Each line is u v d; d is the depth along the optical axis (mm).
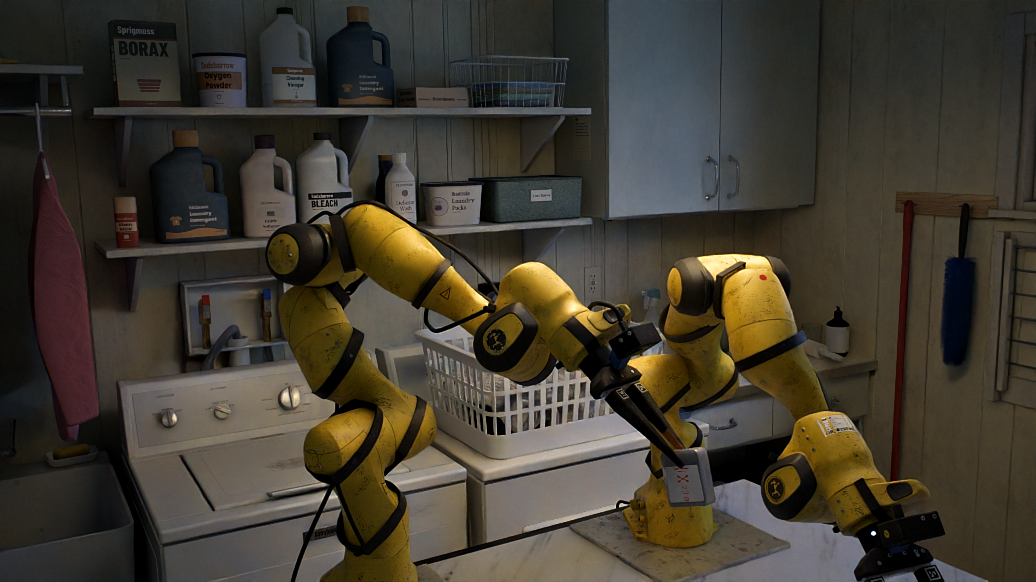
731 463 3719
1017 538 2784
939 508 3013
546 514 2264
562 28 3036
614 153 2885
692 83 3000
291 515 1980
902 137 3005
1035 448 2708
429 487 2139
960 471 2933
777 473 1382
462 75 2943
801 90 3239
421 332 2465
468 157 2990
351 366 1551
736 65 3080
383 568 1546
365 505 1517
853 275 3231
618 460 2352
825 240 3327
